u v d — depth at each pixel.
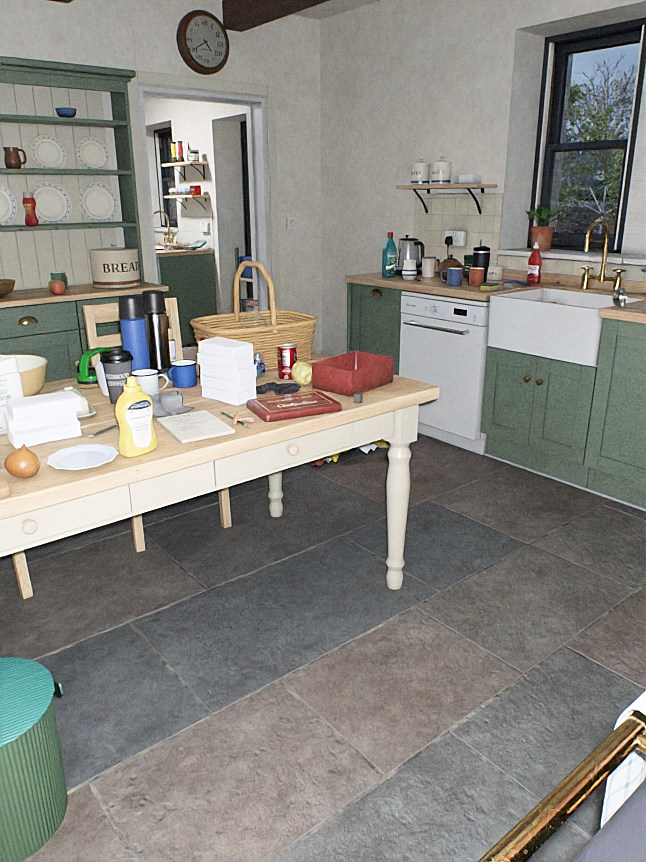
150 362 2.350
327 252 5.120
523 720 1.792
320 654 2.065
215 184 6.167
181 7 4.000
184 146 6.449
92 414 1.865
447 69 3.899
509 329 3.250
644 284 3.259
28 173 3.524
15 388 1.742
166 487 1.682
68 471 1.506
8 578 2.485
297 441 1.921
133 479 1.541
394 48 4.173
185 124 6.346
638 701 0.693
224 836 1.465
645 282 3.253
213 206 6.270
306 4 3.673
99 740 1.731
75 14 3.640
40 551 2.680
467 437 3.611
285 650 2.084
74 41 3.674
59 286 3.560
